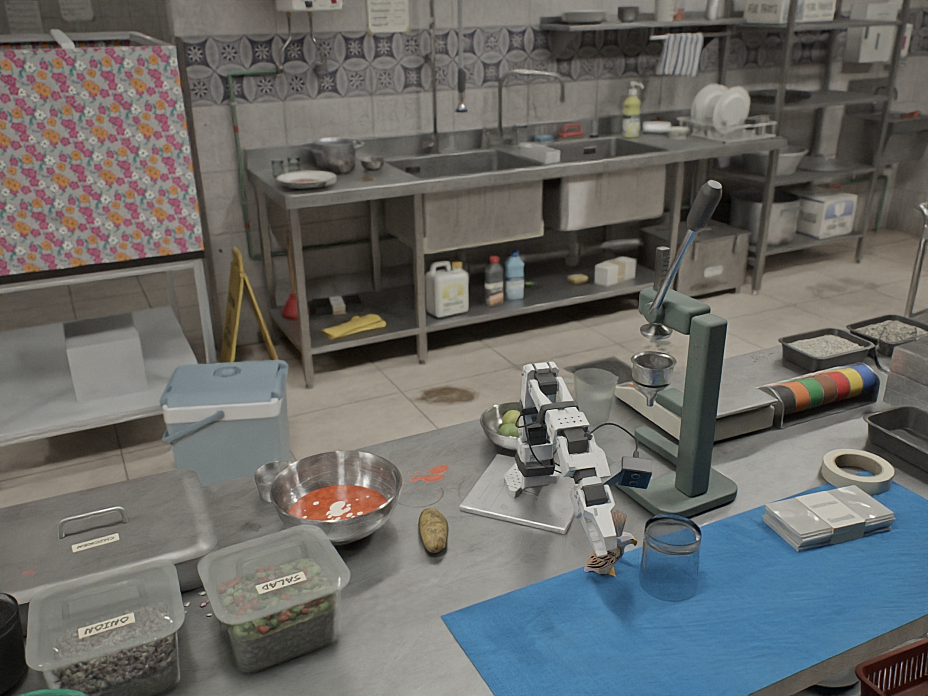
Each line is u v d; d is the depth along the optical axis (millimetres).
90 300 5045
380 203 4431
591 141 4726
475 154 4434
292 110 4063
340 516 1362
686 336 4413
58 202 2848
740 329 4493
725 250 4819
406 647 1133
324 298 4312
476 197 3962
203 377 3000
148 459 3326
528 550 1323
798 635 1144
